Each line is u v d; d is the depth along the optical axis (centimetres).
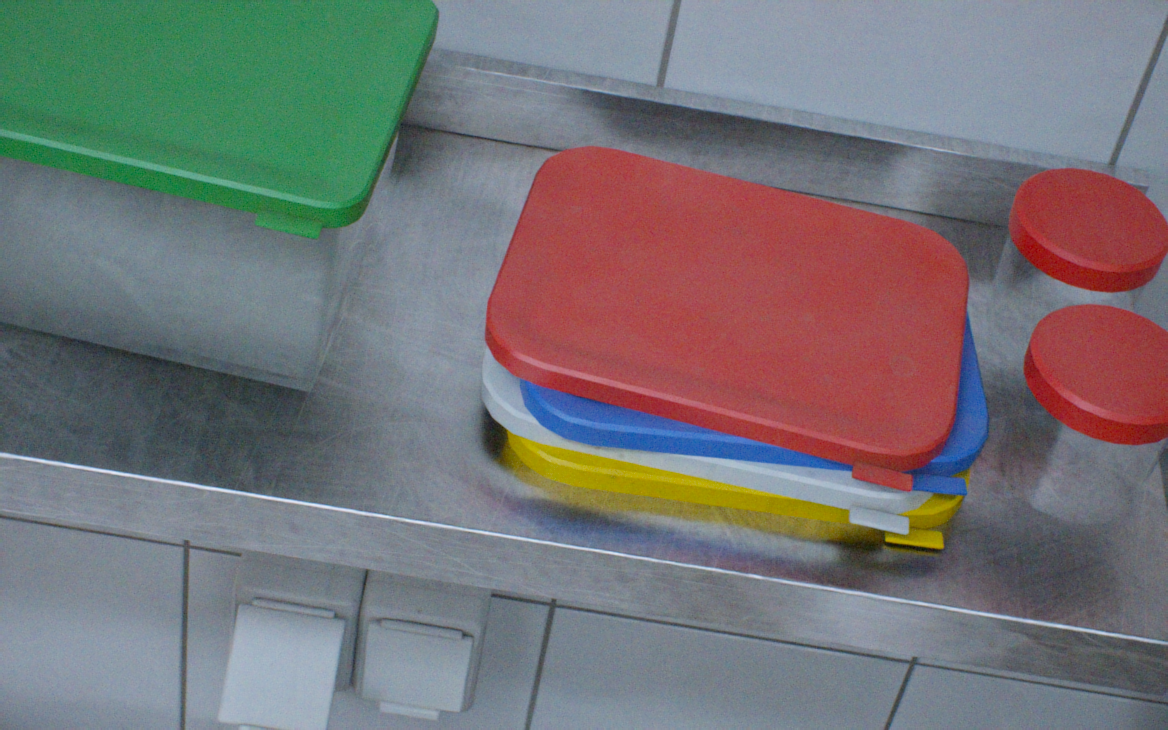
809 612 75.5
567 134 90.0
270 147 71.4
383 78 74.9
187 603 115.2
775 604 75.3
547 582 75.5
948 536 77.4
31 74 72.3
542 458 75.9
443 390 78.8
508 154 89.9
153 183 70.0
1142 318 78.4
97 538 111.9
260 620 105.6
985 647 76.1
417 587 107.5
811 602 75.1
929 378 77.3
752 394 75.4
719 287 79.4
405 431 77.0
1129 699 114.6
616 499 76.1
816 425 74.4
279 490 73.9
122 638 117.5
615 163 83.7
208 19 76.2
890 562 75.9
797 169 90.3
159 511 74.5
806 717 117.6
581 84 88.4
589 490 76.2
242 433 75.6
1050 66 87.3
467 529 74.0
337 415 77.0
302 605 106.0
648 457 75.8
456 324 81.6
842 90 88.9
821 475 75.6
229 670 104.9
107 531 111.4
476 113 89.6
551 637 114.7
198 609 115.3
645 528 75.3
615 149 84.3
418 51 76.4
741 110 88.8
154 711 121.9
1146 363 76.5
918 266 82.2
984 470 80.2
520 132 90.1
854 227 83.3
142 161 69.5
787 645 113.6
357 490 74.5
